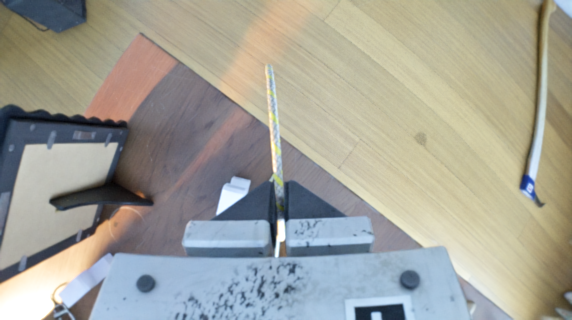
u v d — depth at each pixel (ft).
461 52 3.849
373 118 3.858
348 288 0.277
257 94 3.801
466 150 3.920
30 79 3.681
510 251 4.032
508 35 3.858
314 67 3.804
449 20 3.821
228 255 0.344
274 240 0.410
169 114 1.359
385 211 3.923
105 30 3.691
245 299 0.274
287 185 0.445
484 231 3.992
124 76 1.342
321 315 0.256
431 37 3.827
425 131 3.887
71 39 3.677
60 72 3.696
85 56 3.699
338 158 3.869
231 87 3.793
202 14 3.727
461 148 3.916
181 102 1.358
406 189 3.917
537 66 3.898
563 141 3.977
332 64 3.809
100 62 3.712
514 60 3.880
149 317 0.256
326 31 3.786
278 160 0.418
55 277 1.379
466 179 3.940
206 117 1.364
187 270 0.301
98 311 0.257
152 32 3.718
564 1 3.764
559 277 4.105
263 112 3.815
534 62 3.893
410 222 3.942
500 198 3.976
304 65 3.800
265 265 0.304
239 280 0.291
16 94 3.683
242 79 3.786
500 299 4.076
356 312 0.255
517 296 4.087
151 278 0.286
